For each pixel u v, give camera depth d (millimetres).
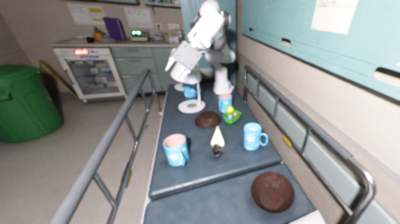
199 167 789
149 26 2835
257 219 606
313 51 728
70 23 2474
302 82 896
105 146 513
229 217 606
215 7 930
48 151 1704
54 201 1289
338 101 686
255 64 1512
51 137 1878
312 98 836
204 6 906
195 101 1318
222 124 1102
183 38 3099
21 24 2304
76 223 1172
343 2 565
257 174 777
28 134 1779
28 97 1704
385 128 526
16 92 1613
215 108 1276
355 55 546
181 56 679
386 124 522
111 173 1533
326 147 785
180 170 767
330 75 708
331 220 819
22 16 2273
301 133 922
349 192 662
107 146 520
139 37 2555
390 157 523
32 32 2377
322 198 862
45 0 2279
